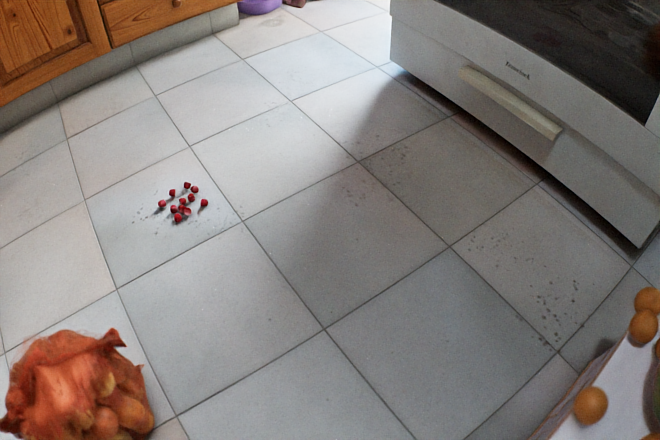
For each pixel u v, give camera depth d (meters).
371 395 0.739
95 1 1.155
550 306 0.839
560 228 0.968
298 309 0.850
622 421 0.490
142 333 0.809
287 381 0.756
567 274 0.887
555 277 0.883
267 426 0.701
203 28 1.541
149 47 1.454
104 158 1.140
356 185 1.057
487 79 1.031
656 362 0.540
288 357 0.786
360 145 1.147
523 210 1.004
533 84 0.916
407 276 0.896
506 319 0.826
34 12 1.042
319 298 0.866
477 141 1.159
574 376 0.738
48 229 0.977
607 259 0.908
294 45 1.495
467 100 1.138
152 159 1.129
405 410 0.718
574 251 0.925
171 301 0.857
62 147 1.181
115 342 0.586
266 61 1.428
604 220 0.981
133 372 0.656
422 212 1.002
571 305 0.838
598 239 0.945
